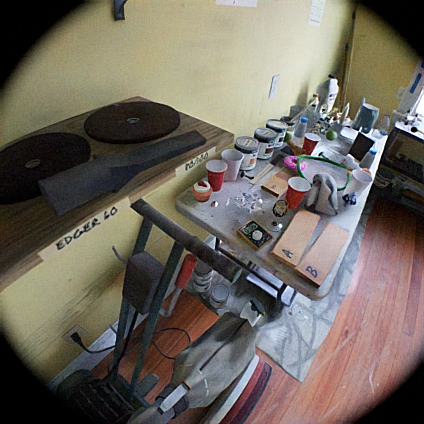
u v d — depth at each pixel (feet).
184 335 3.759
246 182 3.037
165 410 1.296
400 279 4.851
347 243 2.415
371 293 4.566
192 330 3.831
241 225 2.477
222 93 2.600
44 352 2.215
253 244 2.219
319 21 3.626
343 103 6.443
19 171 0.936
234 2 1.944
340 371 3.461
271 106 3.872
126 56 1.482
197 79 2.165
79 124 1.319
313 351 3.689
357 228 5.912
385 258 5.268
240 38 2.321
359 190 2.790
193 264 1.379
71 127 1.287
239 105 3.032
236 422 2.008
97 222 0.841
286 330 3.936
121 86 1.583
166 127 1.257
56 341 2.323
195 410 2.974
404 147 6.364
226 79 2.521
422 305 4.374
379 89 5.954
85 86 1.372
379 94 6.030
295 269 2.088
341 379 3.366
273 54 3.032
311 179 3.217
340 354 3.668
